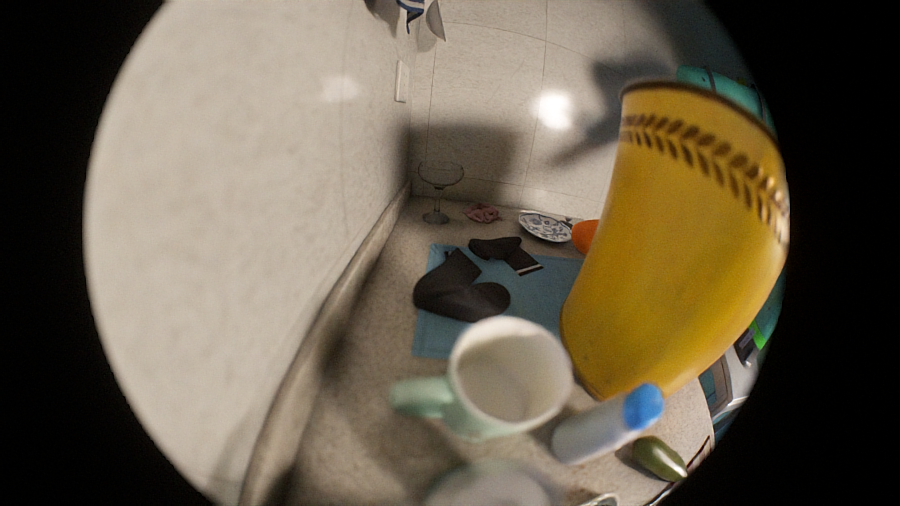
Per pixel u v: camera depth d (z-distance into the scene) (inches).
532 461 4.13
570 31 14.25
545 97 18.93
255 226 4.23
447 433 5.50
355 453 4.31
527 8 13.78
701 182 2.49
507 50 16.92
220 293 3.02
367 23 6.97
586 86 17.33
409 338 9.30
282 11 2.55
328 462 3.69
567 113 19.37
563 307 10.86
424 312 10.76
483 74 18.61
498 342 7.05
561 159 22.04
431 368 8.03
